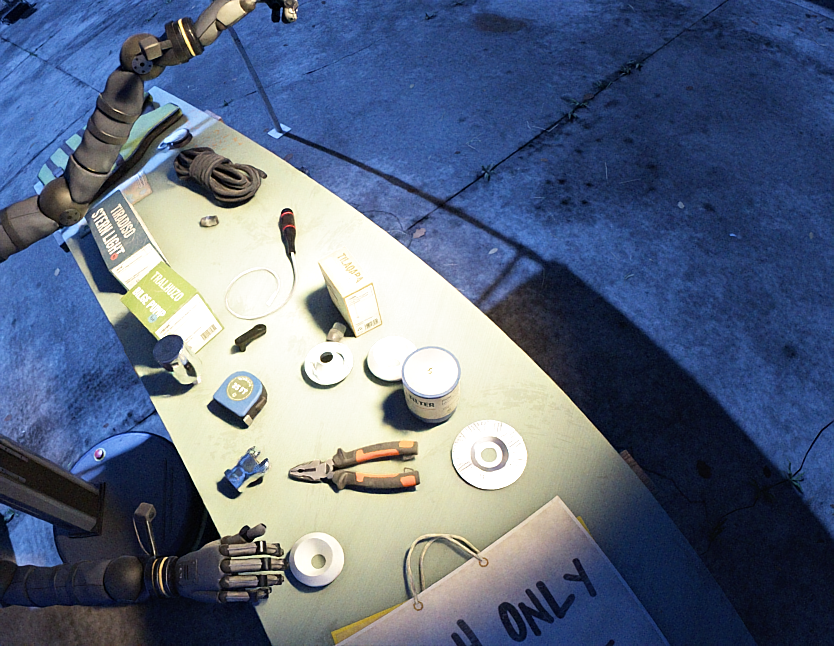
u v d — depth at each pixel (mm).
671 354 897
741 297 774
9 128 4142
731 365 778
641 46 1041
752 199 760
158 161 1224
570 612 438
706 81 865
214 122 1148
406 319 694
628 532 425
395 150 1655
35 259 2904
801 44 585
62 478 1470
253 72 1810
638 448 915
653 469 878
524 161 1302
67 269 2662
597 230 1097
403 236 1535
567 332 1108
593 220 1110
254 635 1422
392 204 1598
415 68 1705
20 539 2146
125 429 2010
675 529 388
